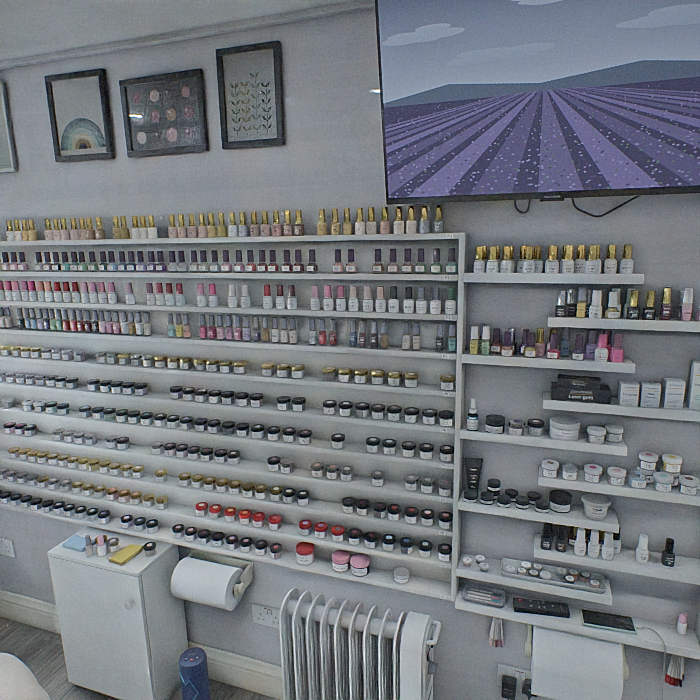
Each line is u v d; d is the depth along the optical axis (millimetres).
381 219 1594
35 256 2142
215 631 2262
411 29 1347
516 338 1592
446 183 1467
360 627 1780
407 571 1852
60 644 2519
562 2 1227
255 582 2131
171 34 1721
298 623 1846
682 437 1499
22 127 2031
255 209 1783
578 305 1442
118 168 1928
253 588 2141
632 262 1415
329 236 1639
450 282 1617
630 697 1714
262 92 1679
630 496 1479
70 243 1979
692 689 1642
